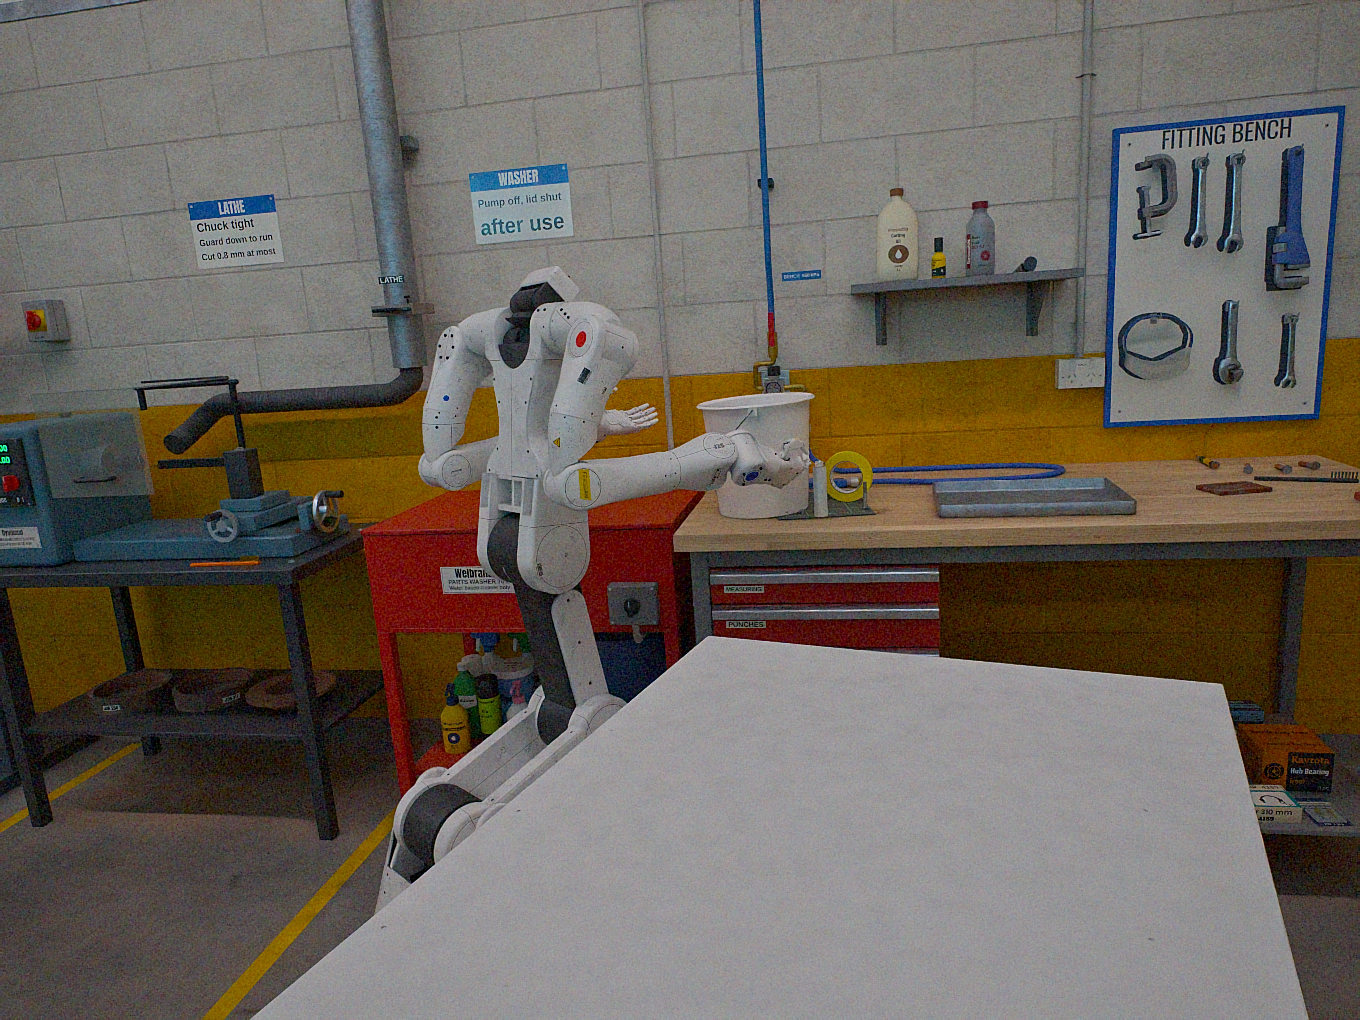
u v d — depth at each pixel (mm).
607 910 691
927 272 2509
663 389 2715
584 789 874
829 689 1066
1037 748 893
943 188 2454
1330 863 2177
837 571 1989
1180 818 759
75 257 2972
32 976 2094
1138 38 2295
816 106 2466
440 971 637
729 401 2277
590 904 700
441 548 2302
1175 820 757
